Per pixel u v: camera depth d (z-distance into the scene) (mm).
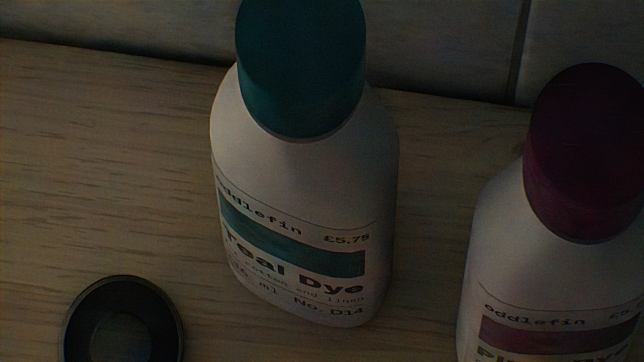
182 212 699
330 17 539
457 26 677
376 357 682
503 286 583
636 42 668
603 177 524
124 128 710
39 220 698
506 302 593
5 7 712
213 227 697
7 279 691
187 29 708
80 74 717
